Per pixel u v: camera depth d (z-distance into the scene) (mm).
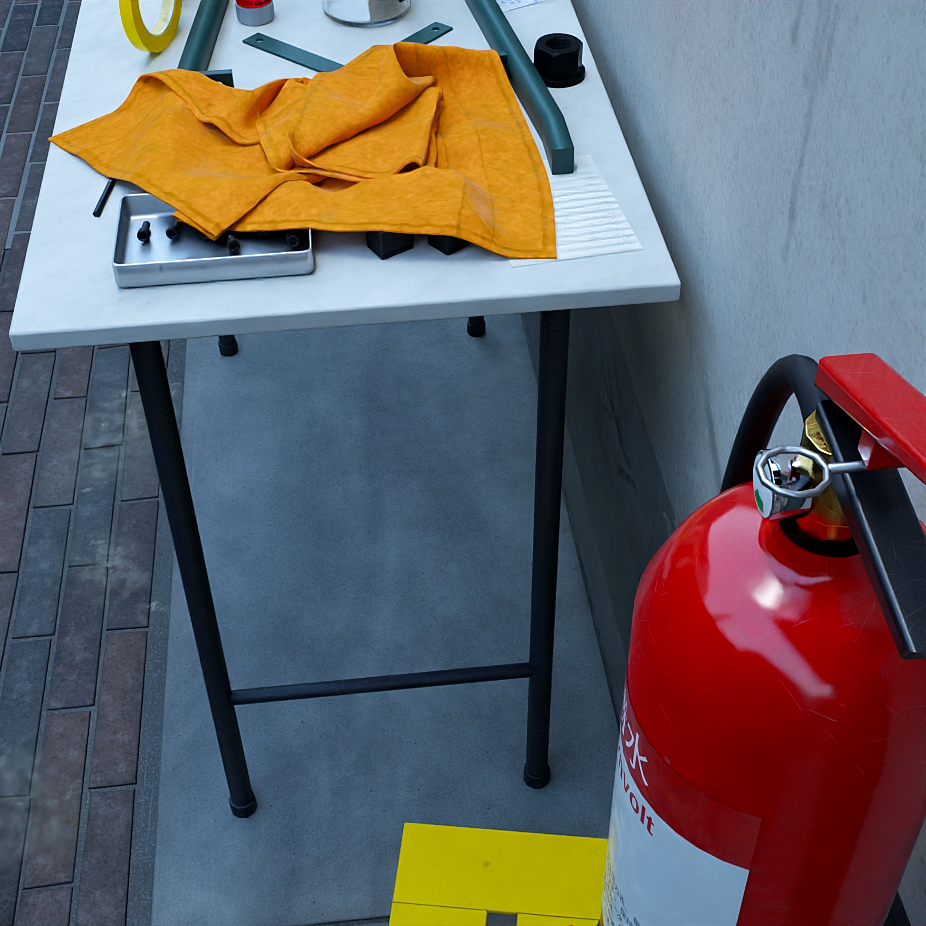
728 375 1038
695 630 552
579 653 1721
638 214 1104
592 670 1701
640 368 1357
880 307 729
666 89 1157
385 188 1087
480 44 1329
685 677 556
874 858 596
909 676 531
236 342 2170
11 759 1618
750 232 952
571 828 1537
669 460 1263
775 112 876
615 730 1634
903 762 546
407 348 2181
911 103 669
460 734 1633
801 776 545
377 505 1921
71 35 3019
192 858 1516
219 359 2167
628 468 1462
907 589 464
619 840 678
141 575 1831
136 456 2005
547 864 1224
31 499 1946
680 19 1092
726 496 592
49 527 1900
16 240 2426
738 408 1019
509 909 1193
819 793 551
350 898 1478
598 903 1195
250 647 1736
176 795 1576
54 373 2154
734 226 989
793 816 564
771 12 867
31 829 1548
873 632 531
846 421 513
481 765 1600
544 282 1037
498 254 1066
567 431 1872
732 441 1043
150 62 1312
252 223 1077
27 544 1881
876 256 729
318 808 1561
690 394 1162
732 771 558
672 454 1249
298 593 1802
